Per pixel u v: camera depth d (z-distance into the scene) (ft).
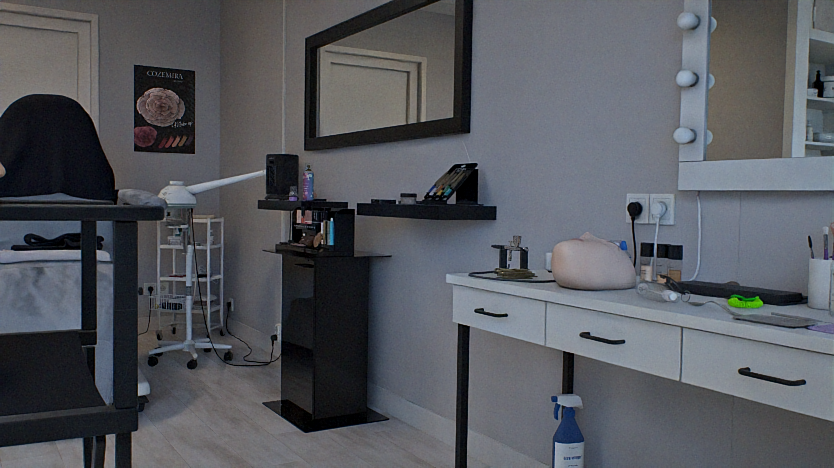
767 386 4.218
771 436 5.926
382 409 11.257
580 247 5.752
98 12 16.626
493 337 8.979
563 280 5.796
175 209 17.693
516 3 8.549
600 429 7.501
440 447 9.658
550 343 5.754
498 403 8.909
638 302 5.148
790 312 4.791
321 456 9.251
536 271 7.265
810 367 4.004
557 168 7.996
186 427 10.314
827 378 3.927
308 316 10.518
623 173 7.208
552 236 8.074
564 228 7.914
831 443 5.520
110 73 16.814
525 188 8.448
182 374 13.345
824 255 5.089
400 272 10.839
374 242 11.501
